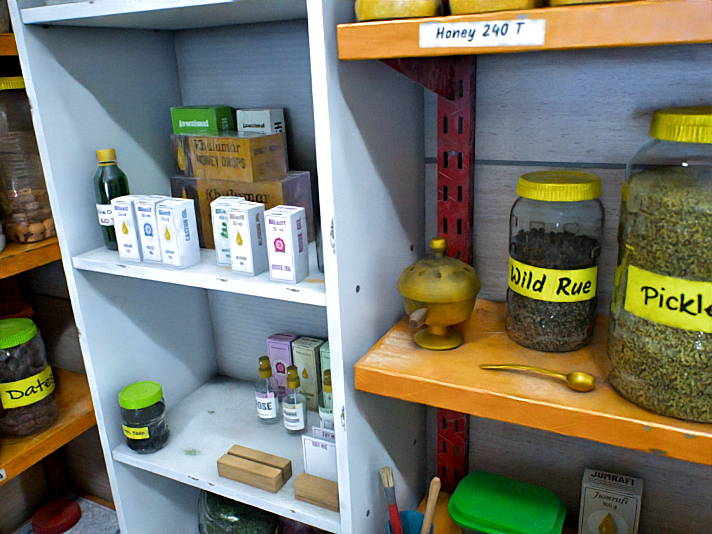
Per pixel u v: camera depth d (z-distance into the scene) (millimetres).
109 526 1432
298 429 1042
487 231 925
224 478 950
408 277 747
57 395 1311
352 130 704
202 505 1091
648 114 779
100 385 998
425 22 573
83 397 1298
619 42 508
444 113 864
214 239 833
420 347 779
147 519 1132
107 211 915
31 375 1155
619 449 940
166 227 828
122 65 969
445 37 568
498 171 888
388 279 852
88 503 1512
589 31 515
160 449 1031
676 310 566
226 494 933
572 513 1012
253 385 1226
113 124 965
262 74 1004
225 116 1001
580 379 675
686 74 747
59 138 881
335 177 679
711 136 526
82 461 1525
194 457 1005
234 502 1082
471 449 1062
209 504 1068
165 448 1033
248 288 781
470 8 577
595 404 634
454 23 561
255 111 957
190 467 980
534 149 856
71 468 1558
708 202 535
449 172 888
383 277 835
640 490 873
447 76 815
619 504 880
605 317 842
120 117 976
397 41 591
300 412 1033
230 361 1250
